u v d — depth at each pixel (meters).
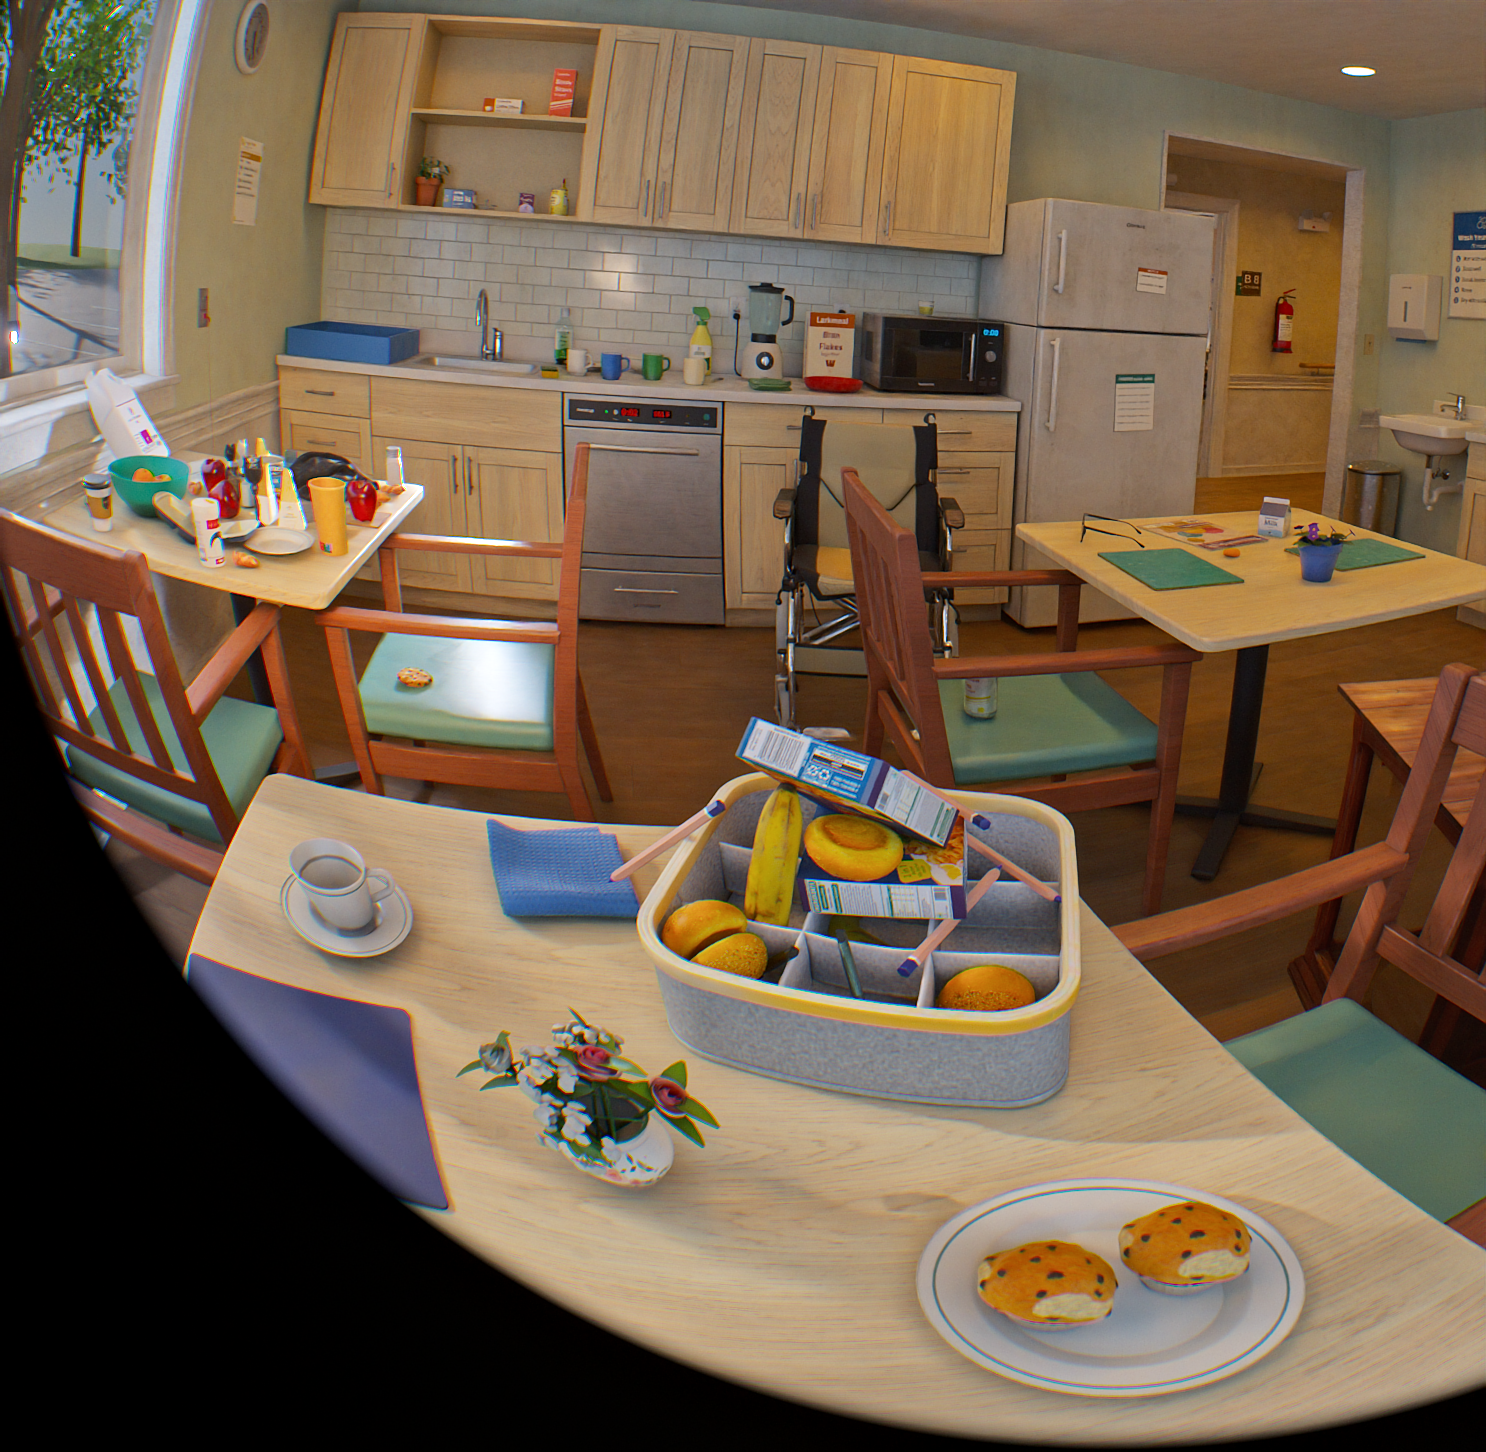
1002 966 0.565
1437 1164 0.555
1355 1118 0.659
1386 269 5.286
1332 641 3.647
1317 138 5.053
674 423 3.075
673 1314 0.160
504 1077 0.279
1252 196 7.549
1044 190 4.349
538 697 1.464
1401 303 4.979
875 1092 0.449
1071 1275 0.245
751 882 0.573
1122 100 4.517
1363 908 0.962
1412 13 3.322
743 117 3.423
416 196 3.021
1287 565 2.114
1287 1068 0.765
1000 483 3.641
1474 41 3.556
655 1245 0.225
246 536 1.055
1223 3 3.465
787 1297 0.217
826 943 0.559
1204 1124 0.450
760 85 3.455
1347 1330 0.211
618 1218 0.238
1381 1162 0.575
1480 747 0.919
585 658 2.638
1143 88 4.567
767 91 3.469
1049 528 2.354
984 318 4.110
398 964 0.392
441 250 3.117
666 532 3.059
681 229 3.359
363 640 2.186
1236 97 4.811
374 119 2.706
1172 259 3.790
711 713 2.467
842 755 0.604
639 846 0.725
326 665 1.912
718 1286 0.207
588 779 1.892
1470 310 4.684
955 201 3.834
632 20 3.474
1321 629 1.701
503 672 1.521
